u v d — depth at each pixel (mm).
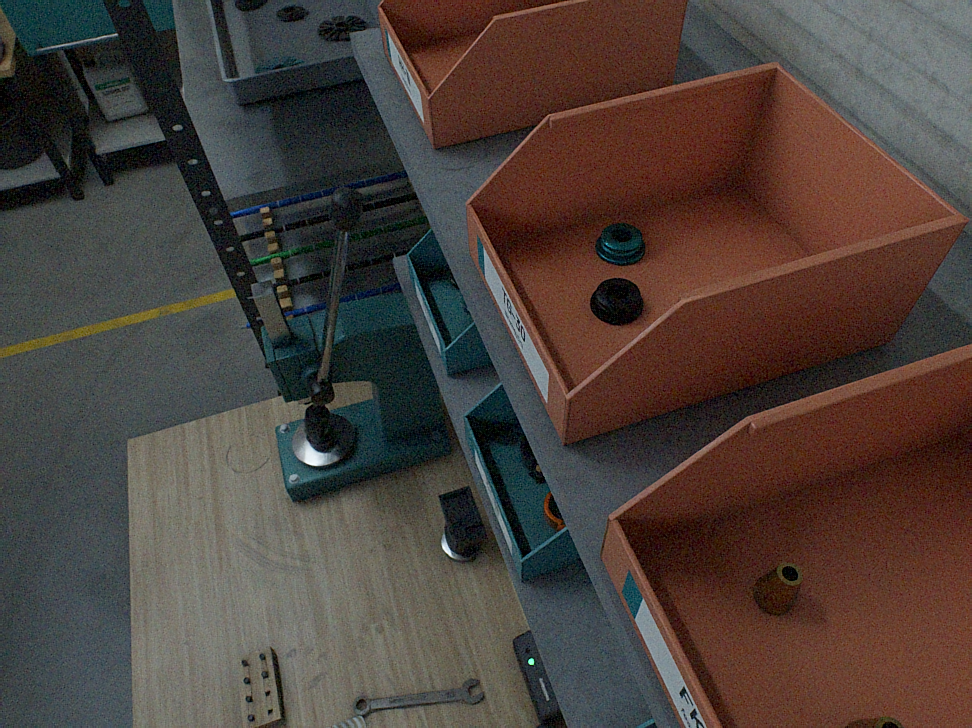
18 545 2083
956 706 262
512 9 597
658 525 296
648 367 314
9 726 1770
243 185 1018
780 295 304
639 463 337
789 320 323
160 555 1072
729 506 306
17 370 2513
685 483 271
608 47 486
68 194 3153
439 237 462
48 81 2778
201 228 2960
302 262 1470
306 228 1538
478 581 1023
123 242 2927
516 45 463
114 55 3085
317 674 953
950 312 387
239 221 2977
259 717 907
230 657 972
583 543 316
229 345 2540
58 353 2554
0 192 2987
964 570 293
